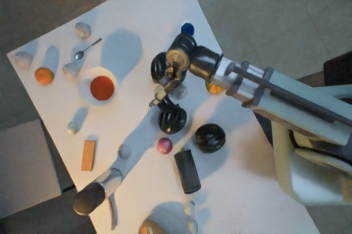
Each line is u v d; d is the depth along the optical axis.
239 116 0.906
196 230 0.863
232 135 0.904
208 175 0.901
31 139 1.181
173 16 0.918
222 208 0.898
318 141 0.568
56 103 0.914
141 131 0.908
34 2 1.667
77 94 0.914
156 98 0.697
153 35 0.917
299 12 1.647
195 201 0.899
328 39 1.641
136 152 0.906
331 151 0.529
